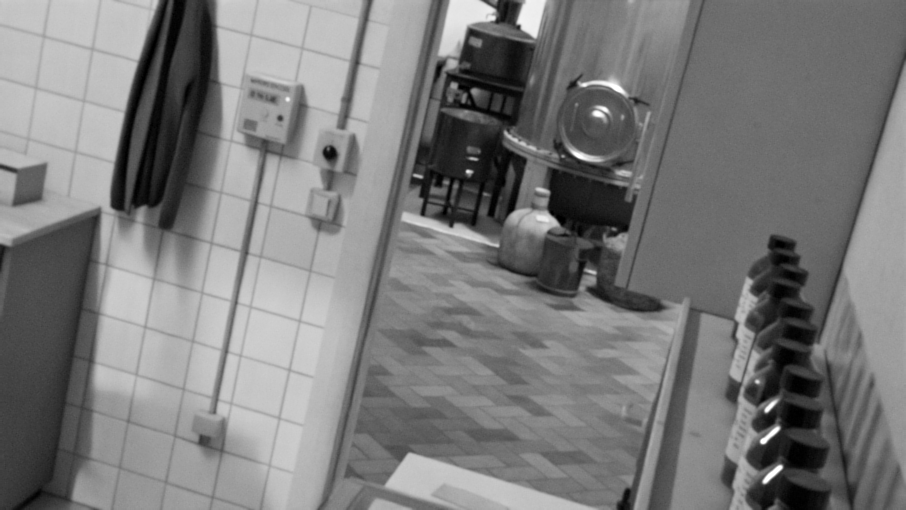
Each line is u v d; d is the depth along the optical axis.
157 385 4.109
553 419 5.903
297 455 4.053
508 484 2.805
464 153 8.712
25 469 4.023
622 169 8.353
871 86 1.920
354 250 3.895
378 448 5.175
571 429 5.835
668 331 7.666
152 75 3.787
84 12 3.929
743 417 1.300
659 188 2.007
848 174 1.949
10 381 3.775
